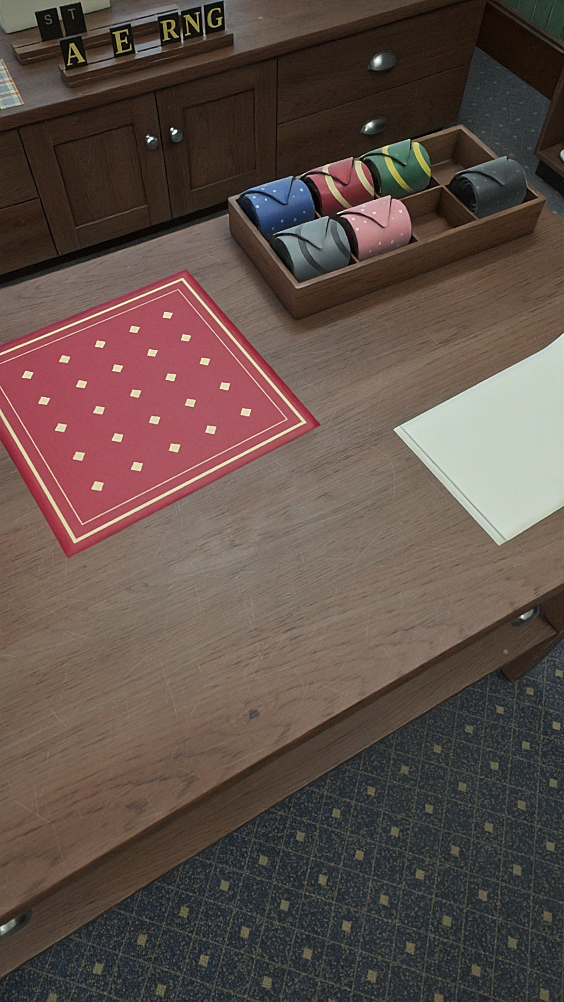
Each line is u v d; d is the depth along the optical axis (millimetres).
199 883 1271
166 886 1268
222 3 1811
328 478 723
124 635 629
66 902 995
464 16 2140
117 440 745
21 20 1874
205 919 1243
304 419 764
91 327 833
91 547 676
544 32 2587
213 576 661
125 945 1222
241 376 796
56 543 678
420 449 743
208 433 751
